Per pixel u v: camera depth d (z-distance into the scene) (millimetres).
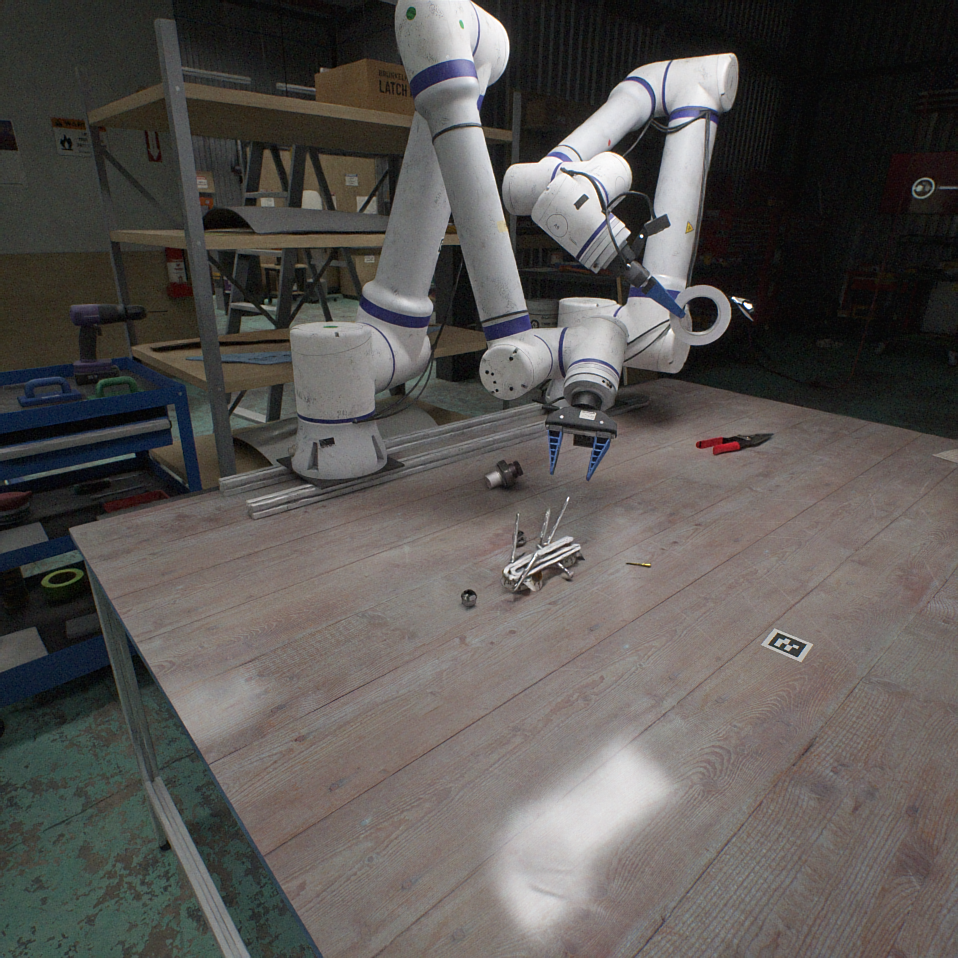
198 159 14402
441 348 2247
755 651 822
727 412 1869
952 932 495
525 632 853
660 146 6166
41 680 1669
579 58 5554
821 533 1142
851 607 921
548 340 1190
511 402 4938
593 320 1190
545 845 561
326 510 1199
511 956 475
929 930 496
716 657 810
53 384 1668
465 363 5545
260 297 9038
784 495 1300
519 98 2156
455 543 1085
